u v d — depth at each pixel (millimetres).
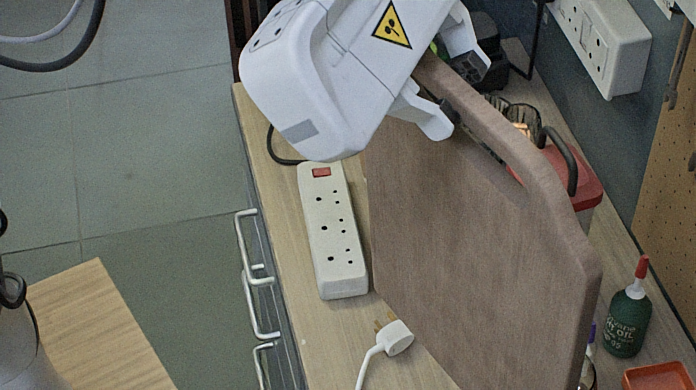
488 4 1744
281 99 550
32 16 3094
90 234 2506
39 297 1523
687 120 1110
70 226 2524
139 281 2406
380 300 1279
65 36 3028
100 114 2797
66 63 794
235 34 1559
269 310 1640
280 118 560
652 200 1229
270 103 557
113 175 2640
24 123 2776
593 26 1230
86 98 2842
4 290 1117
